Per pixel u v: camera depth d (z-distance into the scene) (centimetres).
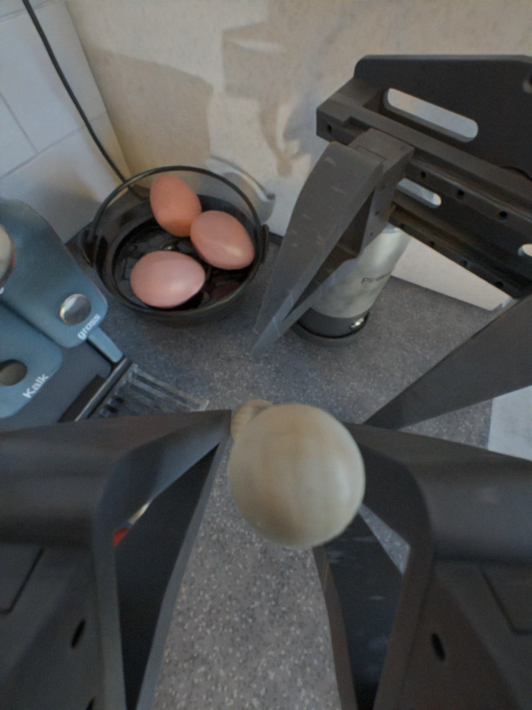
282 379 32.8
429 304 38.6
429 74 9.4
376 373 33.5
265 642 22.4
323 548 6.1
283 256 9.7
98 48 33.2
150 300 27.9
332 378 33.1
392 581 5.6
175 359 33.6
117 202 46.6
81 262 40.3
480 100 8.9
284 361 33.9
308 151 32.2
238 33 26.5
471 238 10.8
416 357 34.7
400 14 21.4
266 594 23.8
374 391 32.5
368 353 34.8
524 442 38.3
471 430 30.7
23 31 28.7
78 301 13.8
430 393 7.6
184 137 37.6
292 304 10.4
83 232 30.7
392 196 11.1
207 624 22.8
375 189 9.7
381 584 5.5
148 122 38.2
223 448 9.6
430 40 21.8
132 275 27.3
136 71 33.4
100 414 26.4
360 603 5.2
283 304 9.7
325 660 22.0
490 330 7.2
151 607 5.0
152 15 28.3
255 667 21.7
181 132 37.2
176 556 5.8
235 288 33.4
